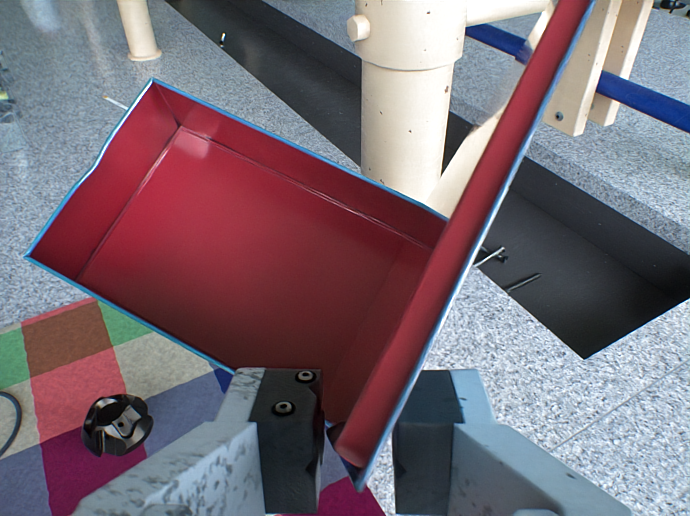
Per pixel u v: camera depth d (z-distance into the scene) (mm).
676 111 461
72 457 413
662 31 1214
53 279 576
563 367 482
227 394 83
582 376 474
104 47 1144
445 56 292
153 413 443
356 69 1197
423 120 316
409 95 305
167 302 261
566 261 748
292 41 1443
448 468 79
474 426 75
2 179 734
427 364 486
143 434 395
